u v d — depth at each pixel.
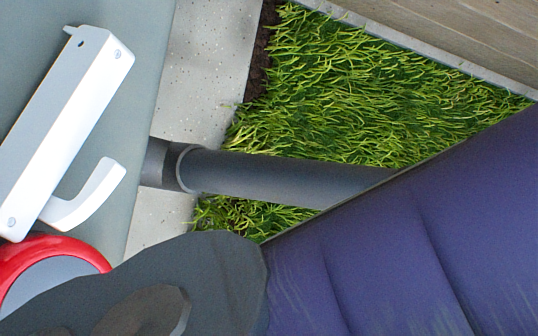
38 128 0.568
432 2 1.579
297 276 0.065
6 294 0.549
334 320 0.063
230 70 1.604
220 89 1.594
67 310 0.075
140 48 0.640
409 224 0.063
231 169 1.150
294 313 0.064
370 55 1.780
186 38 1.546
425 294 0.061
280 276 0.066
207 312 0.066
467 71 1.972
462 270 0.061
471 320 0.061
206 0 1.565
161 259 0.074
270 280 0.066
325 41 1.748
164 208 1.542
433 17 1.669
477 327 0.060
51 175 0.570
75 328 0.073
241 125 1.606
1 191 0.557
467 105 2.001
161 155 1.236
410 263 0.062
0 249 0.567
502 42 1.745
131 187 0.643
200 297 0.068
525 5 1.498
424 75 1.915
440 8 1.605
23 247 0.560
